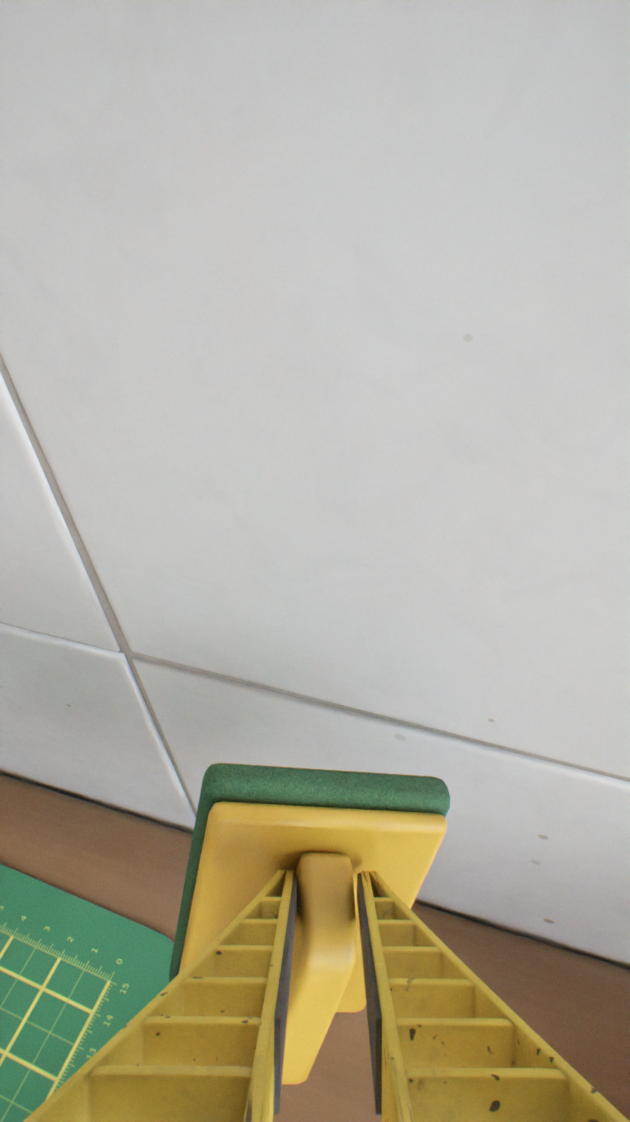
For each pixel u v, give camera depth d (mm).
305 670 244
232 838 195
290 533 198
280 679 253
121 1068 110
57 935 348
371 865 207
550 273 128
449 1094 108
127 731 322
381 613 210
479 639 205
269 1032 120
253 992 137
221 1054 123
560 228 123
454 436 159
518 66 109
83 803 394
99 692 303
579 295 129
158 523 213
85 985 334
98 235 151
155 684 283
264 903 181
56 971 338
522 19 105
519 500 166
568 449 152
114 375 177
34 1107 306
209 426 179
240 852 199
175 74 124
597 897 295
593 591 178
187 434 184
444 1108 108
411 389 154
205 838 198
